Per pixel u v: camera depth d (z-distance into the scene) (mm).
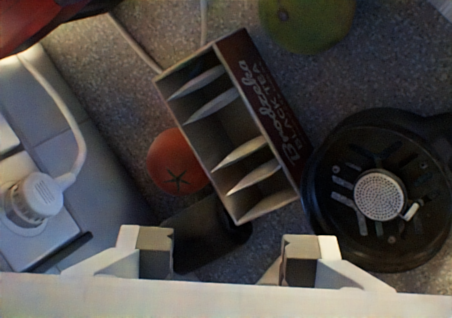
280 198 764
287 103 769
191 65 801
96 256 220
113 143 882
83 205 823
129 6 812
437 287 771
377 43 714
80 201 823
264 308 184
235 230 807
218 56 718
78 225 741
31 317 175
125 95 852
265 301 187
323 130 766
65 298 183
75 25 849
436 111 712
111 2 775
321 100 756
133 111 855
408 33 698
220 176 778
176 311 181
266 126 729
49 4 643
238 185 753
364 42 718
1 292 183
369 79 728
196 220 806
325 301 188
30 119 822
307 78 755
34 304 180
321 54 740
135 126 861
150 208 889
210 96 804
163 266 228
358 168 764
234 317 180
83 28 846
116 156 886
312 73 751
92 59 855
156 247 228
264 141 736
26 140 739
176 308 182
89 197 834
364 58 724
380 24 706
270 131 730
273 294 190
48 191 686
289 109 768
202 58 781
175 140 787
